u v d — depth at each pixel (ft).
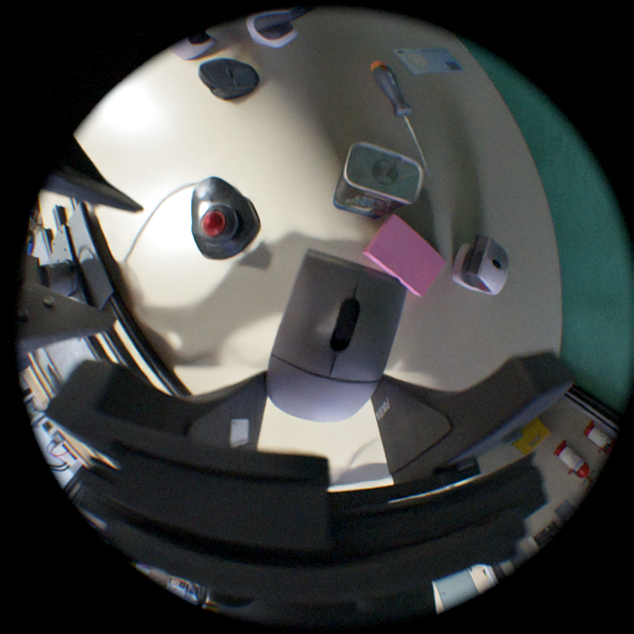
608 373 0.738
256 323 0.972
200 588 0.305
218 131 0.678
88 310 0.223
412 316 1.033
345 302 0.311
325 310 0.310
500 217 0.910
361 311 0.313
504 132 0.735
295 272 0.922
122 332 0.907
